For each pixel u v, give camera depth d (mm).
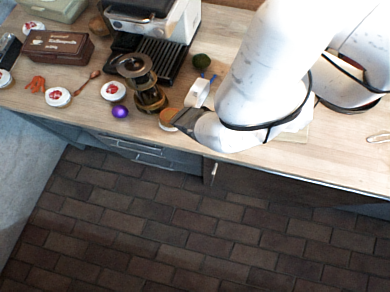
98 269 1458
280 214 1535
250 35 265
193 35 799
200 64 744
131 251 1485
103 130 762
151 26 572
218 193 1576
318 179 686
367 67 303
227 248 1478
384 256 1441
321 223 1513
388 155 699
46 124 1223
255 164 701
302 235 1490
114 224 1533
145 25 573
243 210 1548
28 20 874
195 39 829
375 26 261
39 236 1519
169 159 1184
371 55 280
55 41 762
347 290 1394
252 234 1498
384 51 269
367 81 344
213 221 1527
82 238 1518
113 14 567
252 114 343
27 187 1454
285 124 409
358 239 1473
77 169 1640
